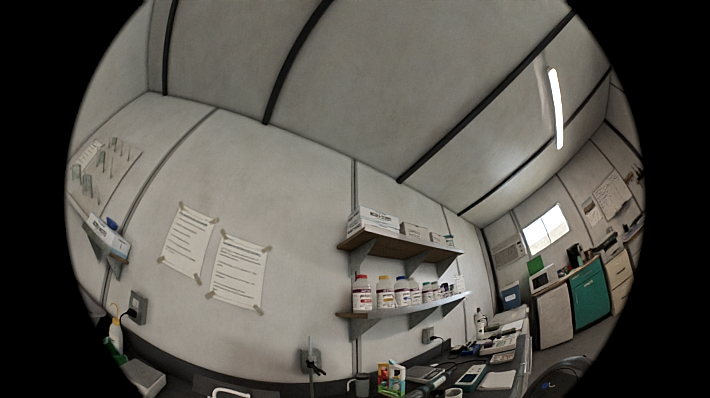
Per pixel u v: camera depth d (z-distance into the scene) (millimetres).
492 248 2112
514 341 296
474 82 699
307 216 819
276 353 368
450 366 429
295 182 888
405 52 637
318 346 471
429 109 940
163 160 415
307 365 332
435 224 1498
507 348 293
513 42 315
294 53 611
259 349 344
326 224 856
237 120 858
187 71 449
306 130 1088
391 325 691
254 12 324
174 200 416
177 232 377
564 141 733
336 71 757
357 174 1230
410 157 1294
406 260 989
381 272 868
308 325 516
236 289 442
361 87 849
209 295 356
